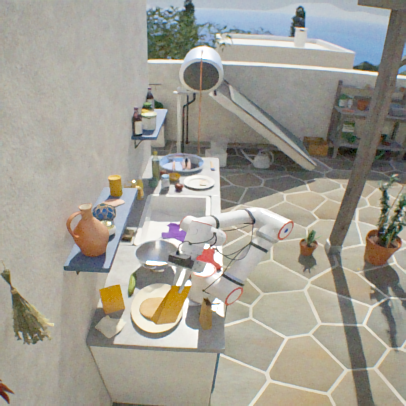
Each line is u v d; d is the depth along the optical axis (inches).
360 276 127.66
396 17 83.25
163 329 66.60
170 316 56.12
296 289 122.06
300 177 195.44
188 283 78.77
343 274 128.51
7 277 31.58
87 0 53.11
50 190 47.62
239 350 100.29
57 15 42.99
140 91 108.93
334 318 110.34
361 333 104.56
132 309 70.67
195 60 157.15
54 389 48.47
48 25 40.94
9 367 35.98
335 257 137.25
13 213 37.78
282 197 176.28
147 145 130.28
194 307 72.71
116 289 68.37
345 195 124.28
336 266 132.65
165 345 64.33
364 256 135.69
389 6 81.71
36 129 41.91
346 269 130.90
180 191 113.79
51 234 48.63
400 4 80.99
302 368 94.39
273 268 131.53
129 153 99.14
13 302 33.50
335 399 85.16
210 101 220.46
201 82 162.82
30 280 42.29
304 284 124.18
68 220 49.47
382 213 126.99
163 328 67.00
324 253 139.14
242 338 104.10
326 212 165.04
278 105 219.85
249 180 191.13
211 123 229.91
